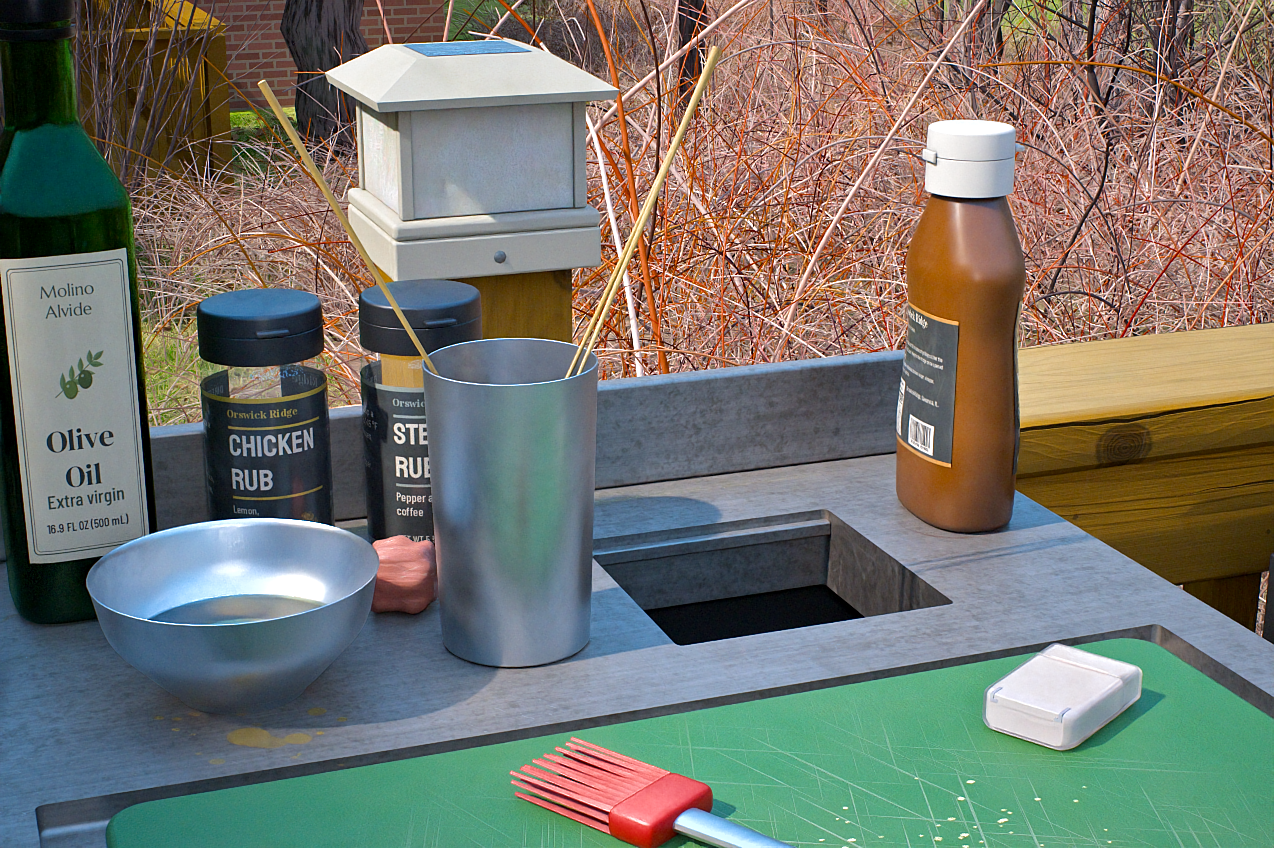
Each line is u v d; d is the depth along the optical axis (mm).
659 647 800
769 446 1014
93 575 747
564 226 1016
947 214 896
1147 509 1169
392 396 850
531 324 1037
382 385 851
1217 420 1150
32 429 791
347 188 8028
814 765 687
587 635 799
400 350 843
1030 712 699
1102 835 638
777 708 731
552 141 1008
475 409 744
